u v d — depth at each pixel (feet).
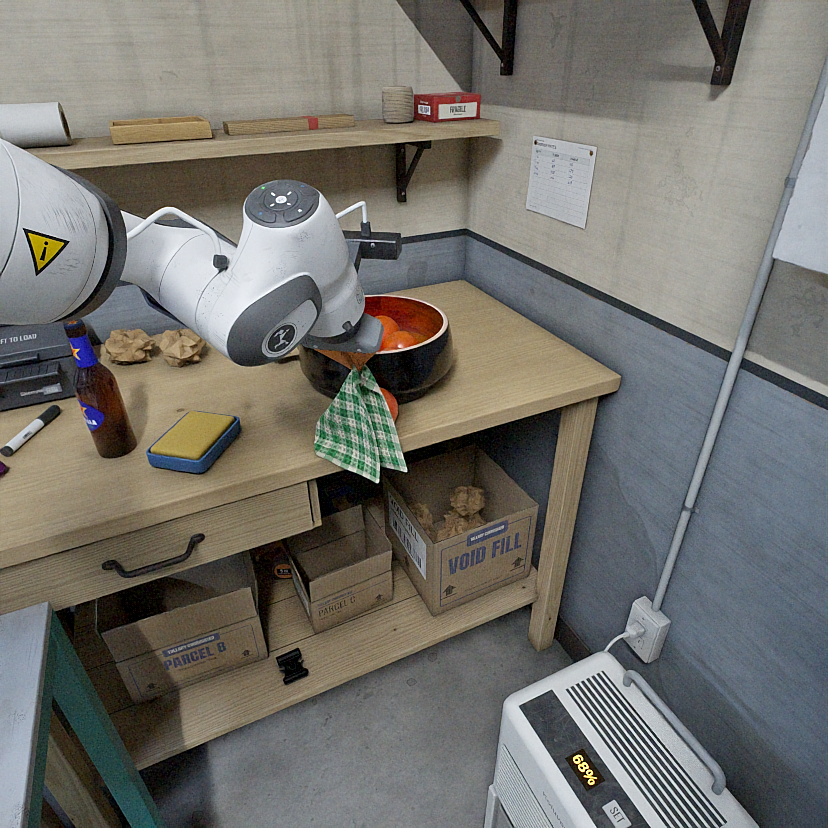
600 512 4.279
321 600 4.492
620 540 4.141
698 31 2.712
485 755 4.447
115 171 3.784
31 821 1.891
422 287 5.119
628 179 3.302
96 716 2.841
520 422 5.026
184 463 2.837
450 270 5.239
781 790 3.327
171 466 2.874
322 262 1.816
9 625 2.442
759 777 3.458
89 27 3.386
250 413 3.369
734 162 2.701
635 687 3.125
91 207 1.189
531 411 3.477
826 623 2.823
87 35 3.400
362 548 5.240
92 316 4.146
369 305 3.942
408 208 4.779
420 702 4.819
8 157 1.036
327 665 4.408
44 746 2.139
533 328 4.327
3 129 3.087
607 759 2.806
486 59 4.256
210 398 3.524
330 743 4.545
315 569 5.080
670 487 3.567
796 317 2.606
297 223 1.675
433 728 4.632
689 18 2.738
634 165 3.240
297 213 1.681
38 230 1.058
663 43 2.894
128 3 3.409
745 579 3.208
